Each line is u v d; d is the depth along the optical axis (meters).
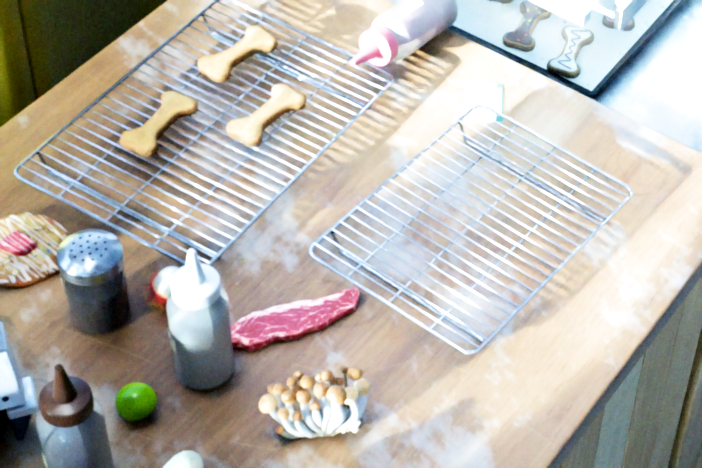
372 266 1.720
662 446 2.229
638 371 1.895
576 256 1.804
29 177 1.783
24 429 1.535
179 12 1.995
